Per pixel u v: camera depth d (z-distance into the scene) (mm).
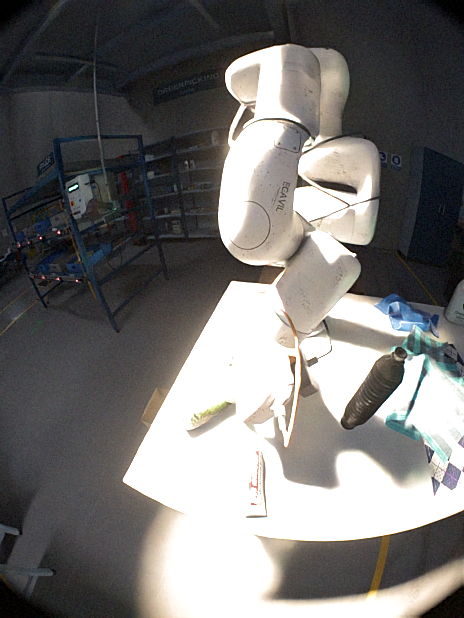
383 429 253
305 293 207
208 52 1741
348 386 340
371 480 189
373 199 252
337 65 154
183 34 1143
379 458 214
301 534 148
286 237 170
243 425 307
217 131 2452
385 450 222
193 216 3847
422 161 1691
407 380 286
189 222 3948
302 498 195
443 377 274
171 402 348
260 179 154
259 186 156
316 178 317
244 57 154
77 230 1211
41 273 1740
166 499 203
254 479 217
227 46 1478
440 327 410
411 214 2332
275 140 143
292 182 150
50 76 852
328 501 182
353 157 243
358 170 252
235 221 174
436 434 200
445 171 1549
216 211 3270
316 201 307
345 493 186
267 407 210
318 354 415
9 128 2786
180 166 3282
